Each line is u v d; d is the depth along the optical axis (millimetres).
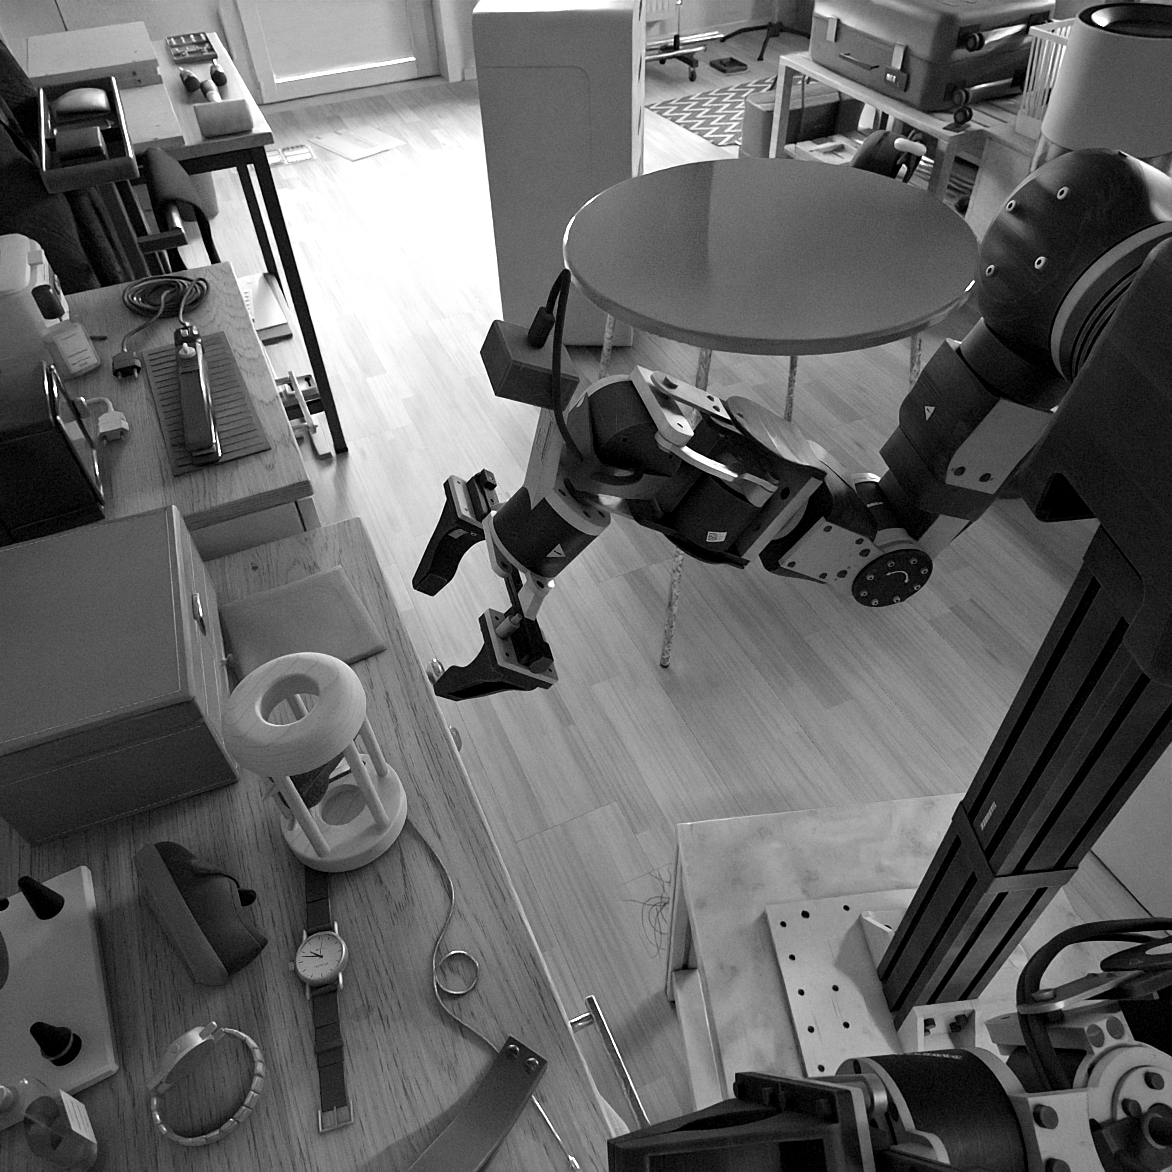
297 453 1025
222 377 1137
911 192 1626
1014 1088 328
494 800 1608
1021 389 523
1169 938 423
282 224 1923
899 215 1561
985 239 519
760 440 530
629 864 1513
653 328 1342
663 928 1434
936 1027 840
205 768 750
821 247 1485
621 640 1864
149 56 2005
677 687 1773
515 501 552
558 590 1972
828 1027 871
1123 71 1533
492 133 2223
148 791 743
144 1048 626
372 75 4452
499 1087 593
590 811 1586
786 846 1017
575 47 2075
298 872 716
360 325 2819
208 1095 604
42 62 2000
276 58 4261
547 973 654
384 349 2712
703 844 1022
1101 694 491
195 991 653
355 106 4292
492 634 531
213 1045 617
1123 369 403
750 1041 874
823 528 569
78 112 1470
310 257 3168
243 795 767
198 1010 643
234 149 1771
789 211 1587
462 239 3230
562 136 2213
